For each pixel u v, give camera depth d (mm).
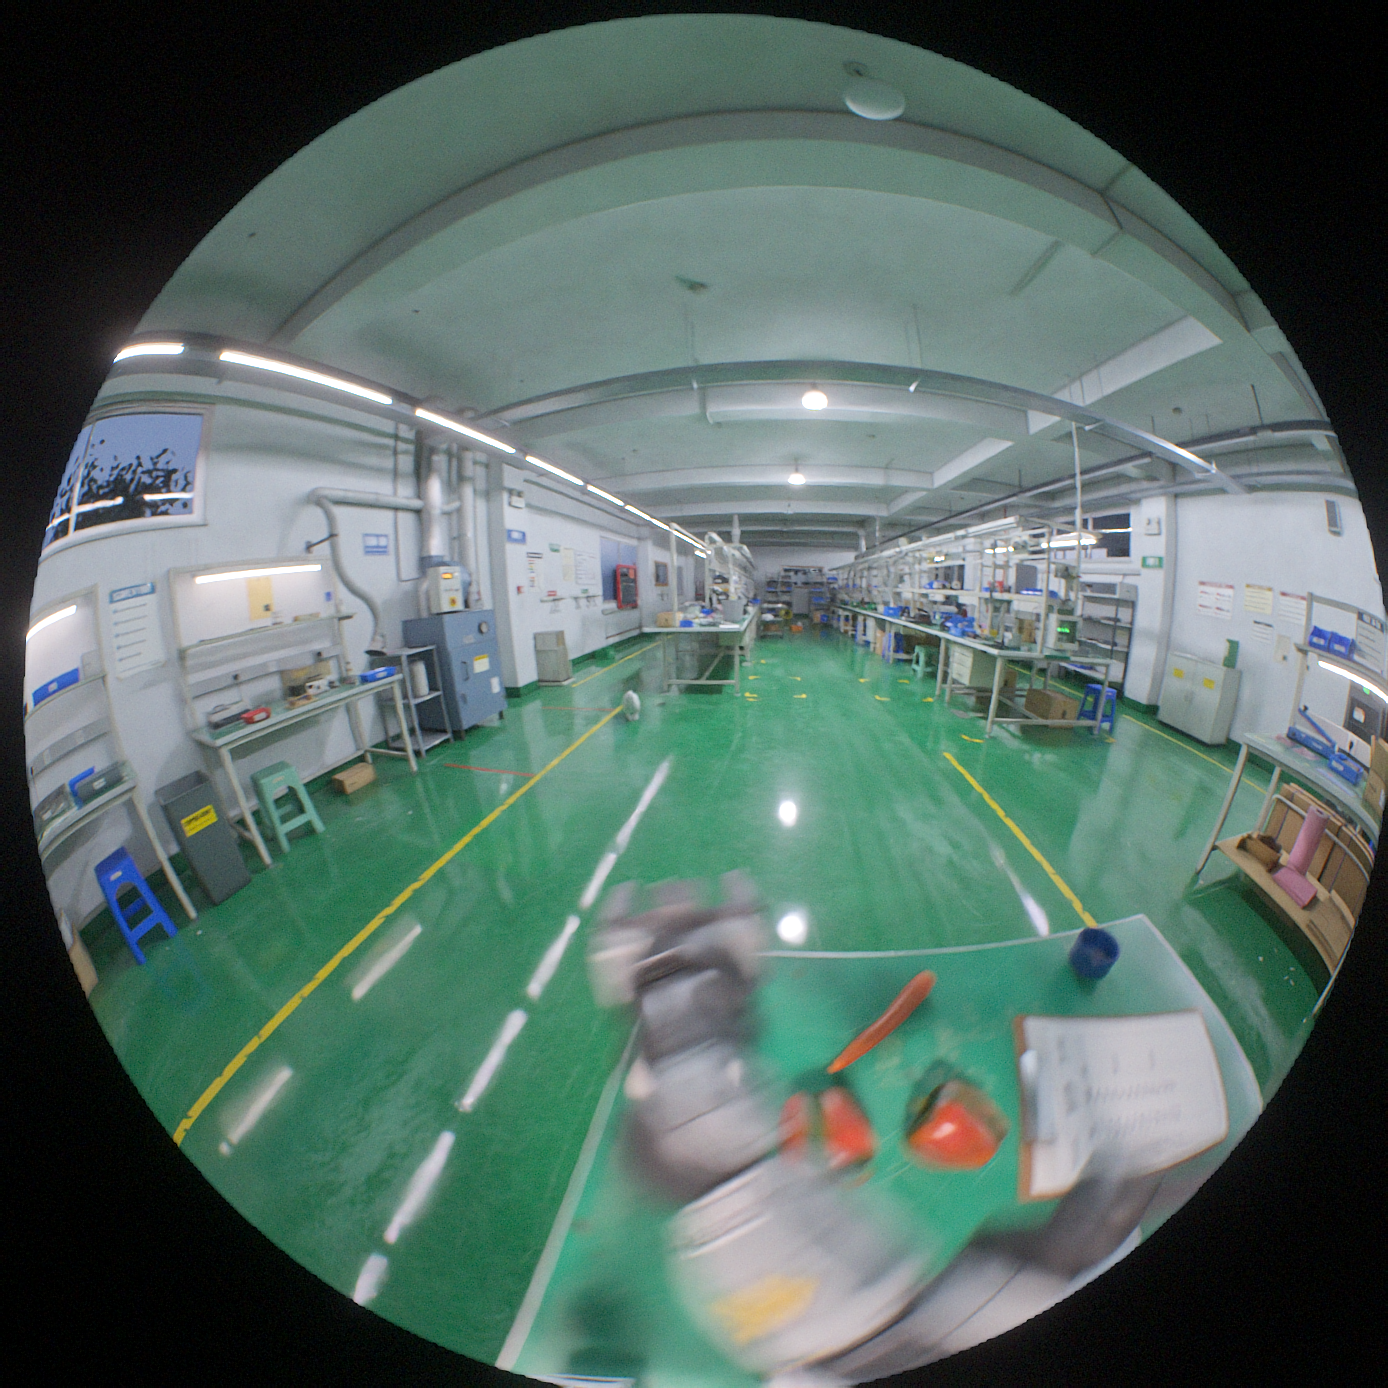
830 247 1411
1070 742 2887
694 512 9376
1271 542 1294
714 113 525
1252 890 749
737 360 2911
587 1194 182
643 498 8582
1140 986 266
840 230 1252
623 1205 176
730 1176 59
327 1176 281
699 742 3282
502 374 2703
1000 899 1365
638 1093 82
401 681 2912
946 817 2030
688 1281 111
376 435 2393
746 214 1205
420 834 1907
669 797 2417
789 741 3255
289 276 644
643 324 2301
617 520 8324
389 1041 774
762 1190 52
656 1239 147
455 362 2306
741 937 166
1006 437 3189
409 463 2860
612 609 8315
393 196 557
